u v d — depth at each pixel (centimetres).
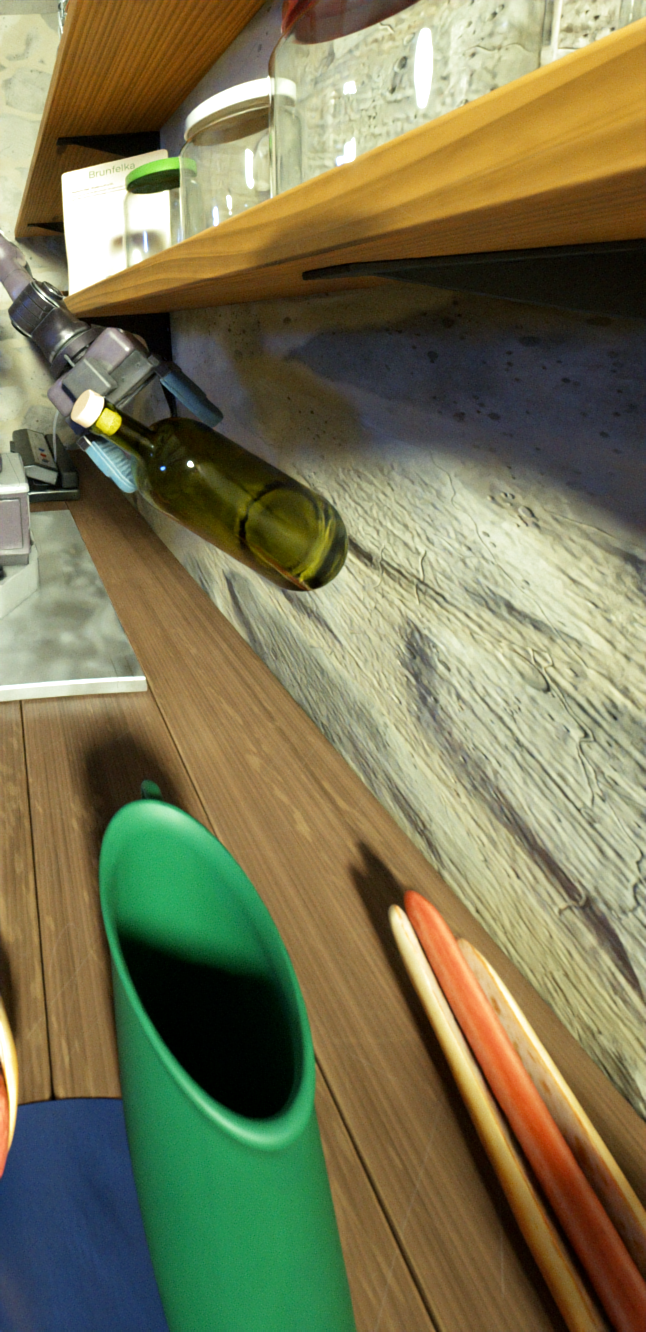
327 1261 22.0
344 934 34.2
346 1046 30.6
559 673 28.2
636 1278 25.1
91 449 36.7
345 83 37.2
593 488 25.4
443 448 31.3
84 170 65.8
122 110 64.0
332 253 13.8
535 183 9.3
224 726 46.2
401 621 36.1
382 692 39.0
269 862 37.0
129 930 28.5
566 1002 32.5
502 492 28.8
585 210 10.5
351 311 37.0
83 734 45.4
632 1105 31.2
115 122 67.4
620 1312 24.5
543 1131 27.2
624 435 24.3
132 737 45.1
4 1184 27.3
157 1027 28.8
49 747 44.4
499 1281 26.6
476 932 35.2
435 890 36.7
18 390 144.9
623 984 29.8
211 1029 28.7
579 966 31.3
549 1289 25.6
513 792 31.8
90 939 33.3
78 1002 31.3
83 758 43.3
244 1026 27.8
